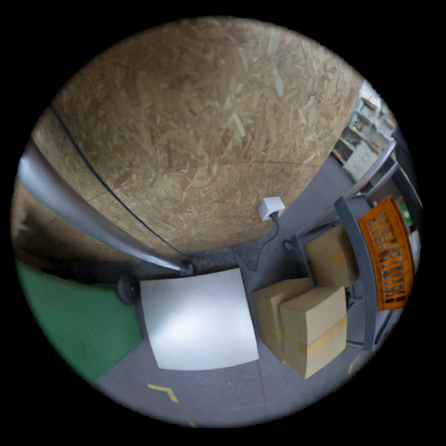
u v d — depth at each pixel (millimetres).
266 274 664
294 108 104
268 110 113
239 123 134
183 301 524
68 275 449
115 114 73
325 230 614
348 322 366
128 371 240
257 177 247
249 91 89
